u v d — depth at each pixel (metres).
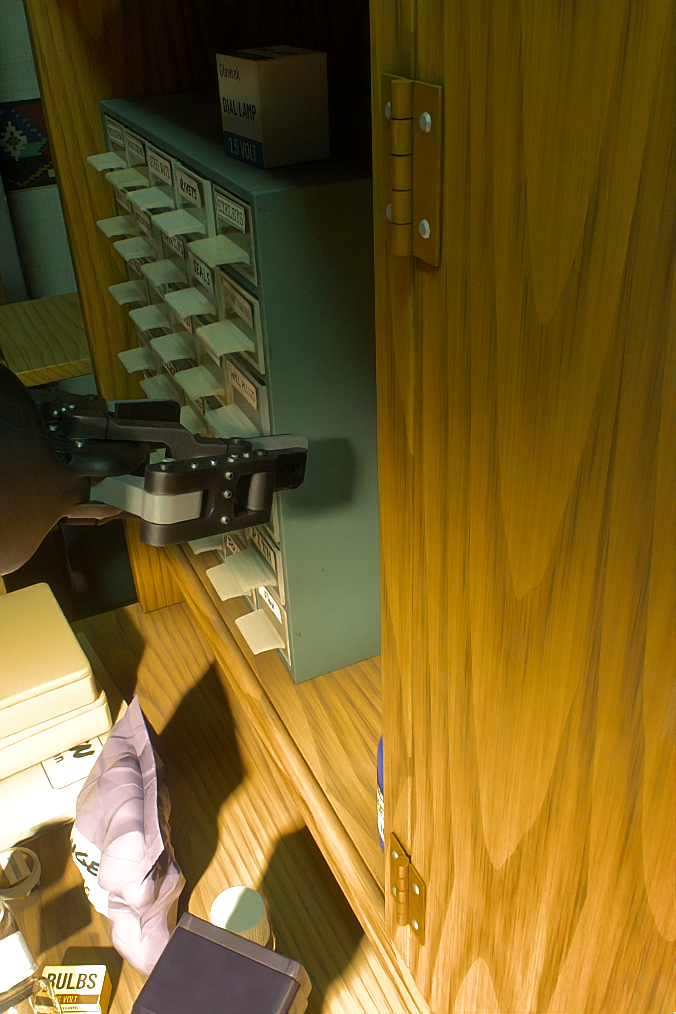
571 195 0.160
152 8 0.635
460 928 0.310
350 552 0.501
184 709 0.776
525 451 0.196
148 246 0.603
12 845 0.663
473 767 0.265
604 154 0.150
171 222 0.518
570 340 0.172
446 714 0.273
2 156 1.374
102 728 0.731
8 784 0.697
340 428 0.459
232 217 0.417
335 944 0.593
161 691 0.795
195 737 0.749
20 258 1.456
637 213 0.147
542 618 0.208
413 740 0.304
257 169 0.420
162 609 0.890
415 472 0.248
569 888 0.230
